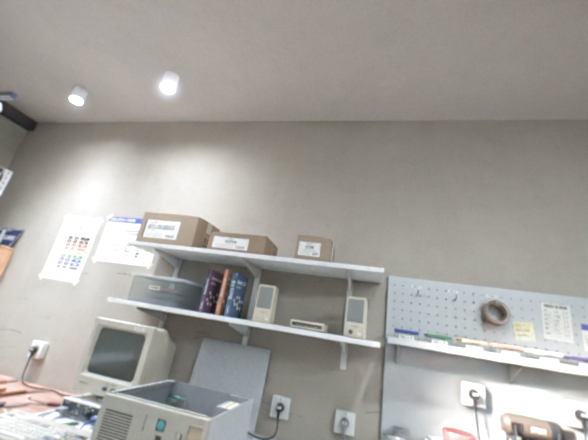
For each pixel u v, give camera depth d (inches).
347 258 65.09
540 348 51.81
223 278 58.77
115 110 89.84
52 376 69.08
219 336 64.62
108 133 94.62
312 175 74.26
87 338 70.73
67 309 74.66
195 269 71.50
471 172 66.39
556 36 50.21
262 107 78.30
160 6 56.29
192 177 81.60
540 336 52.42
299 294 64.39
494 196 63.51
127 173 86.92
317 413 55.82
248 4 53.31
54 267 80.05
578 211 59.19
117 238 79.29
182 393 51.51
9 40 70.22
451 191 65.76
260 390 57.48
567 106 63.04
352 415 53.40
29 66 77.56
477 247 60.56
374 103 70.81
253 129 83.32
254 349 61.49
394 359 55.65
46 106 93.61
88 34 65.01
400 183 68.83
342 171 72.98
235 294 58.10
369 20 52.60
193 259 70.58
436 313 56.98
